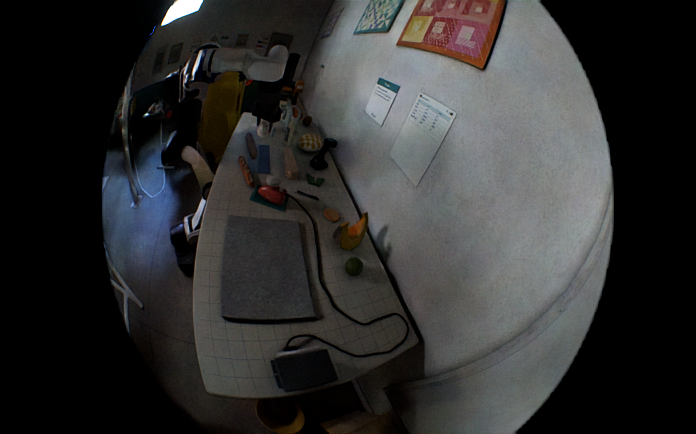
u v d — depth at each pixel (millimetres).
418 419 376
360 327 501
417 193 647
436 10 445
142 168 861
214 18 1094
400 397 508
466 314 422
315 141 1132
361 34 1052
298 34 2397
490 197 402
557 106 154
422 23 536
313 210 796
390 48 768
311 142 1106
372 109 899
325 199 888
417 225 641
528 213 291
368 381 798
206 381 143
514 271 311
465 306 432
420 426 345
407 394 482
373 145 891
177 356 324
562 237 180
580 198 121
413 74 646
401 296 678
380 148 843
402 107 714
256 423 361
